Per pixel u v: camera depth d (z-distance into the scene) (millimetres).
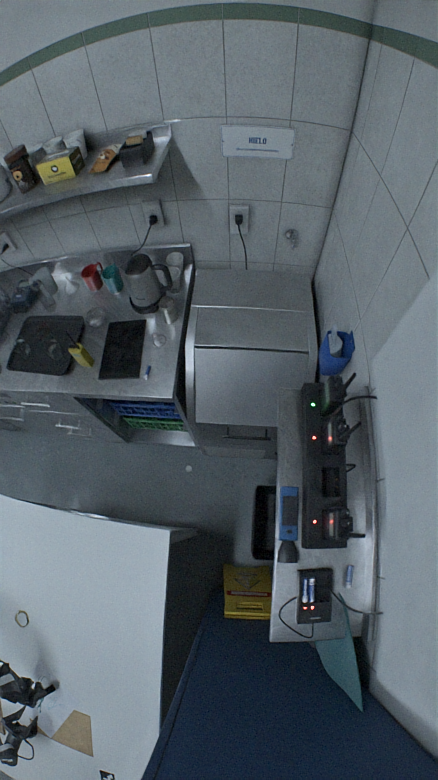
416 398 234
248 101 592
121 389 1008
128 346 1059
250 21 365
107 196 902
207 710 385
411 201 408
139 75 509
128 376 1015
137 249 1055
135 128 670
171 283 1055
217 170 818
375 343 627
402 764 172
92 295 1175
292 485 633
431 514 194
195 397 1103
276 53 446
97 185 618
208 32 400
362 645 503
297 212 942
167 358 1043
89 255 1148
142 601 802
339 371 849
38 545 861
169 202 941
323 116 600
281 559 559
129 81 522
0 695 432
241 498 1730
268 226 1017
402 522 238
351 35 347
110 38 384
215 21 369
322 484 616
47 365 1056
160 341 1070
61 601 794
